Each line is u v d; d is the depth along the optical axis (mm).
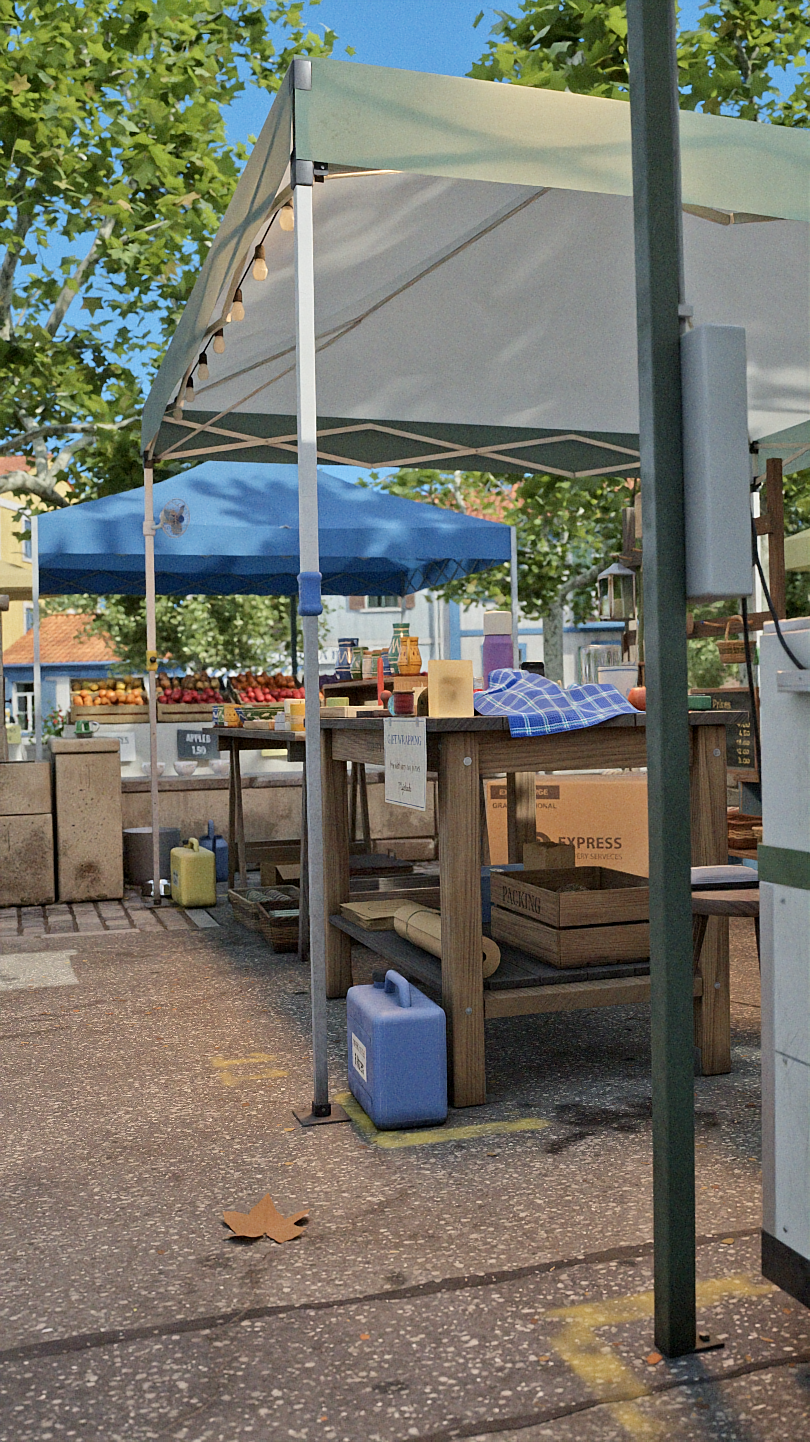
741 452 1506
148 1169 2232
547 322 5112
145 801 6344
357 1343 1593
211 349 4699
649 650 1553
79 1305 1707
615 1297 1704
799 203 2846
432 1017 2430
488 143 2611
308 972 3932
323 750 3556
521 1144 2329
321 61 2504
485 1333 1612
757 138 2814
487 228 4617
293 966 4030
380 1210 2030
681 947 1538
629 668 2830
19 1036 3189
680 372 1544
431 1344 1587
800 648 1470
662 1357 1536
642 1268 1792
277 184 2639
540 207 4617
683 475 1544
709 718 2688
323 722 3397
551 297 4985
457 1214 2007
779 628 1492
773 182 2824
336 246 3851
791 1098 1501
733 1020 3208
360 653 5299
